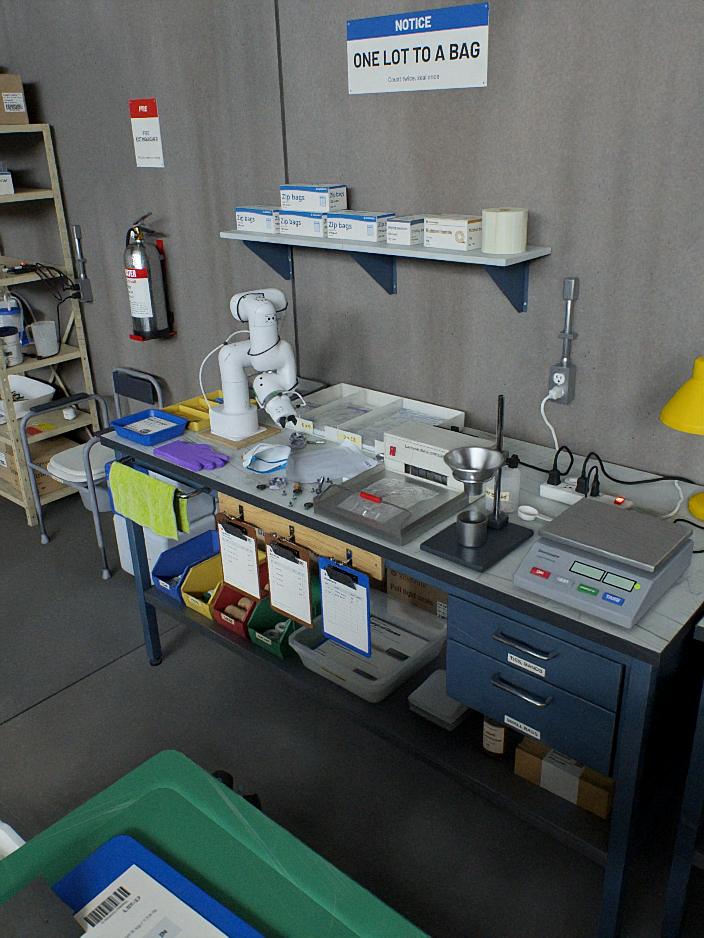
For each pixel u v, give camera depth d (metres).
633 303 2.125
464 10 2.174
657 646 1.498
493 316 2.422
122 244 3.569
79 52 3.339
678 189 1.961
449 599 1.842
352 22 2.418
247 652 2.494
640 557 1.595
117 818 0.649
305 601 2.137
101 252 3.698
